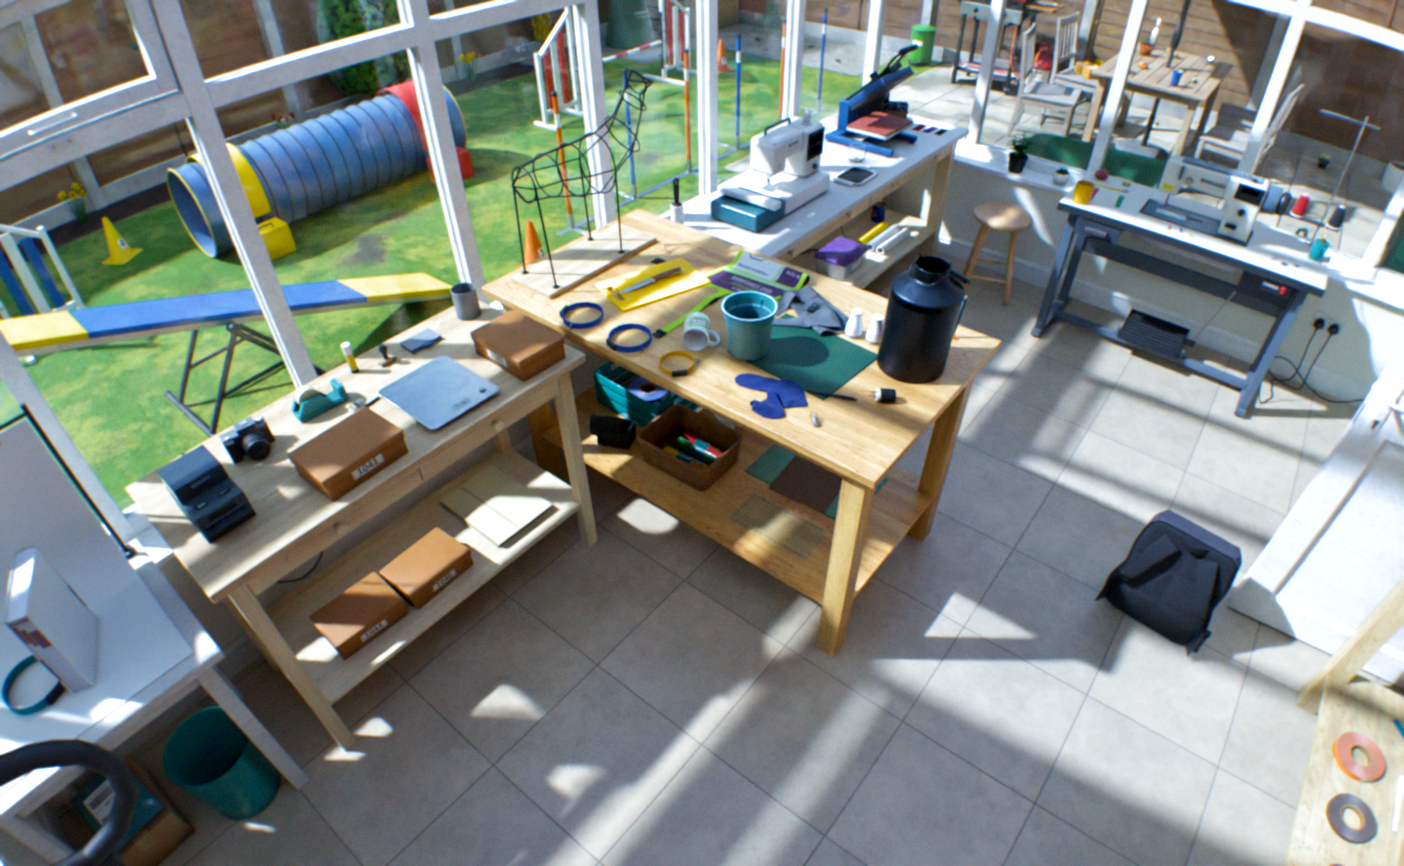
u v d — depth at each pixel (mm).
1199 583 2296
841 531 2118
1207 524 2945
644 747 2277
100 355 3873
